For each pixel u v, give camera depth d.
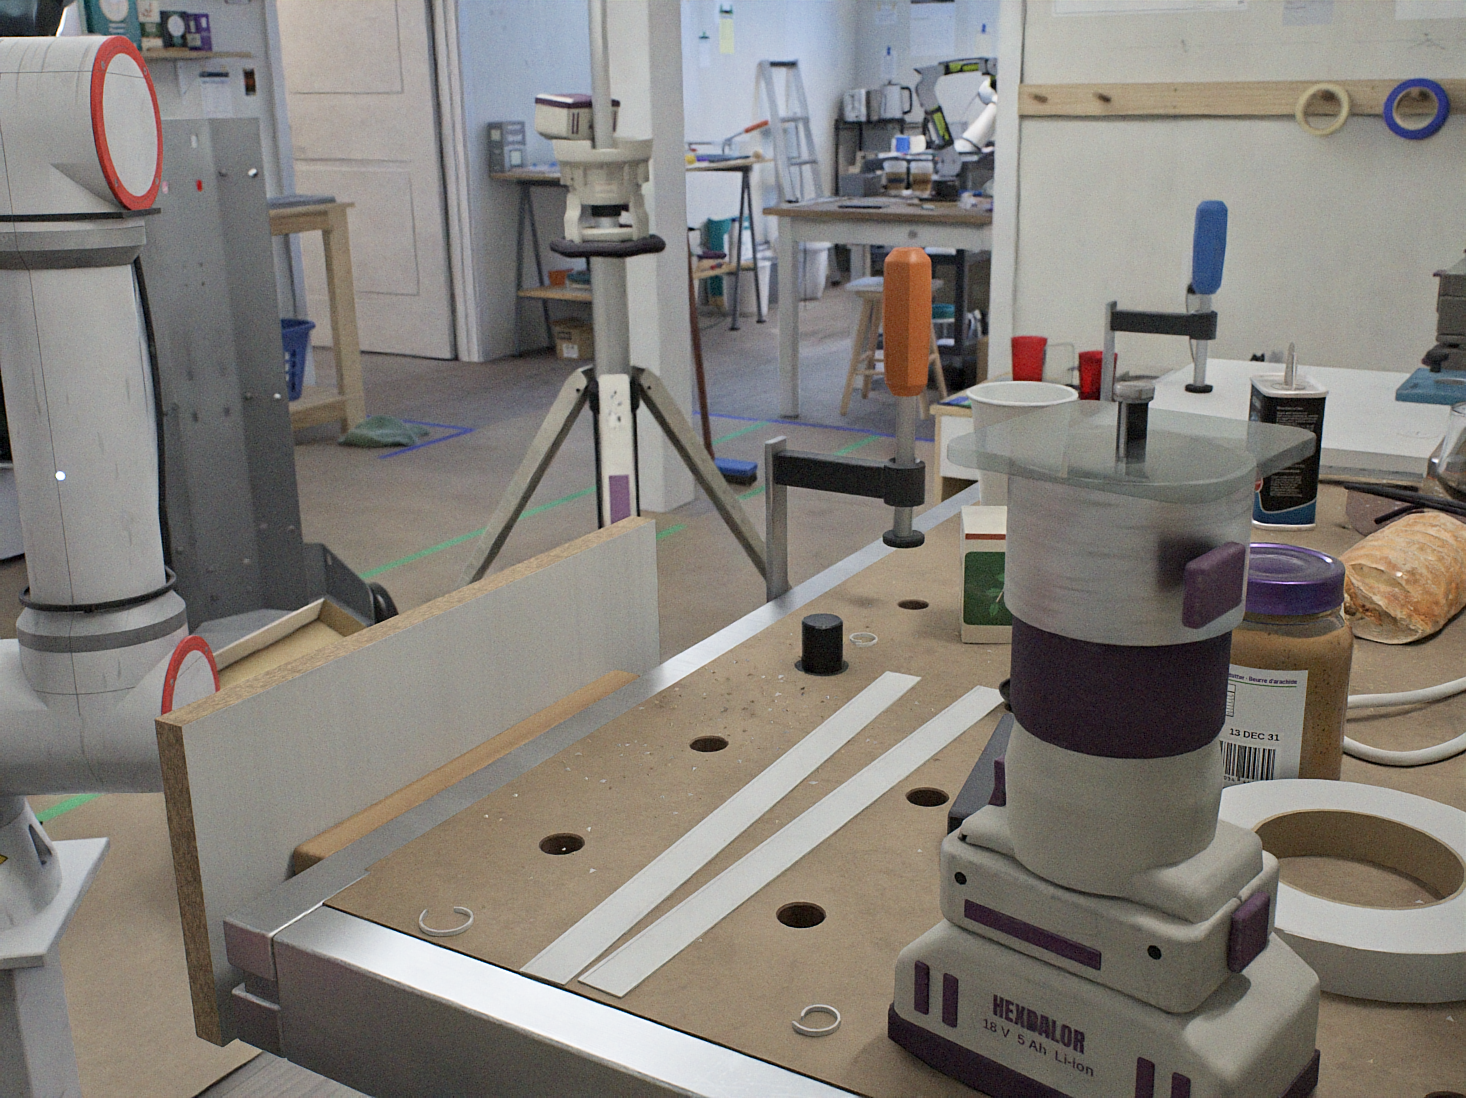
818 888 0.684
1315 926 0.608
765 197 8.724
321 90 6.825
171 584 1.140
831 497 4.594
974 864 0.530
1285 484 1.178
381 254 6.903
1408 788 0.769
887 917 0.660
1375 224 3.291
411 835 0.740
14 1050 1.196
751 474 4.732
